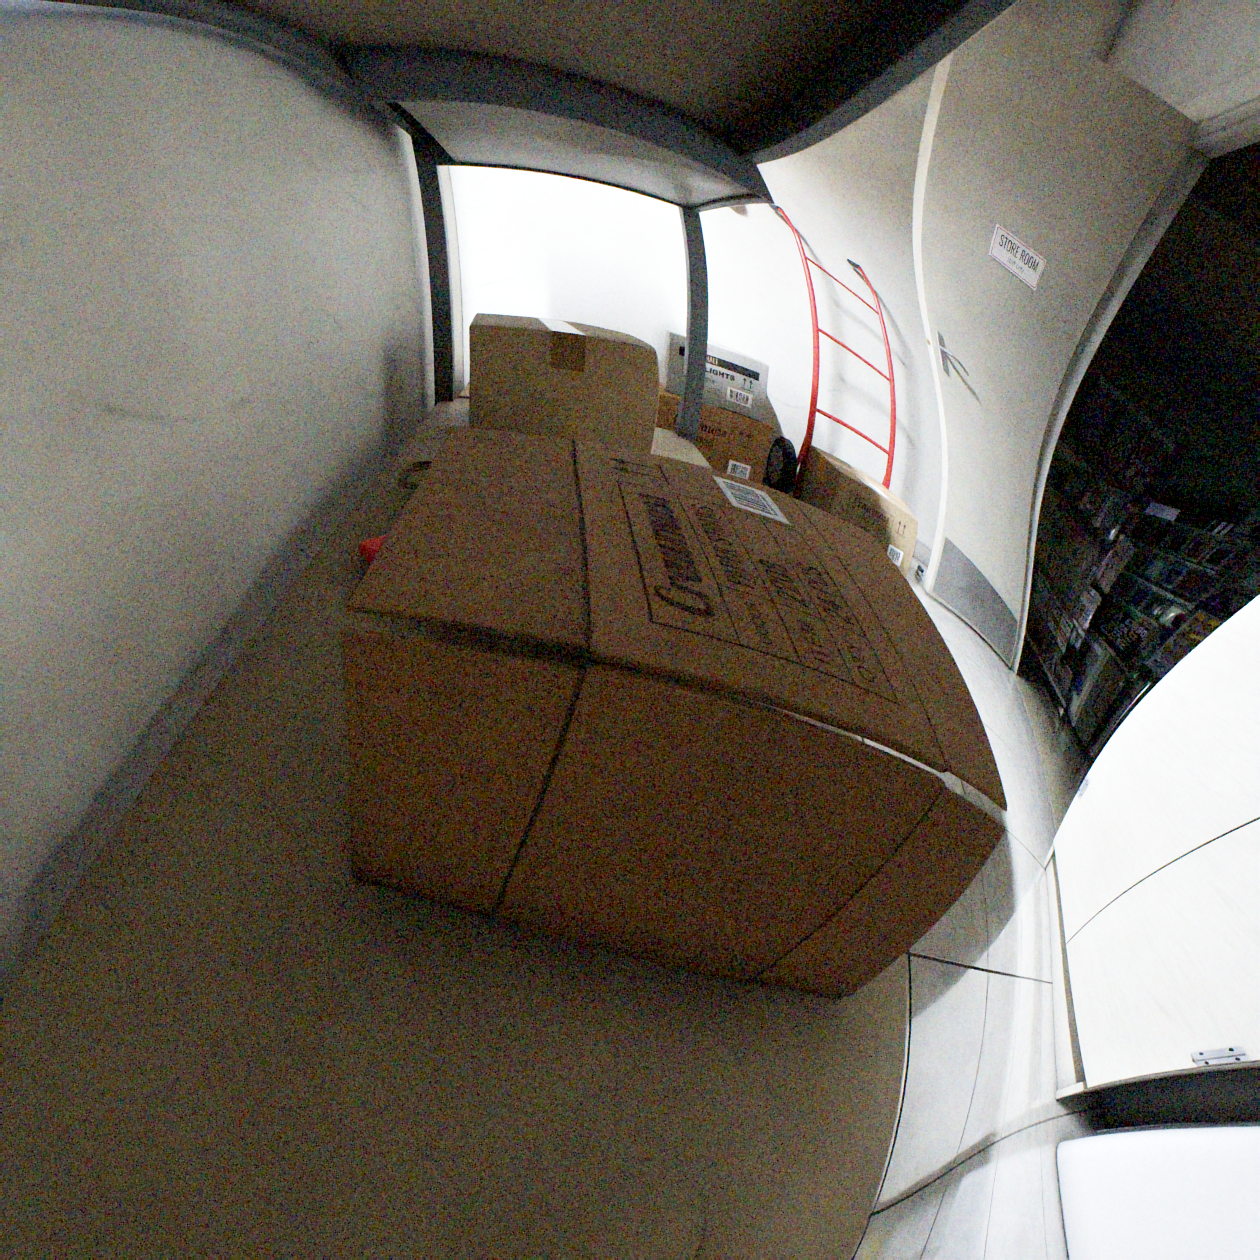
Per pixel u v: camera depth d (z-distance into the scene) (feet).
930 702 0.330
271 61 0.670
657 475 0.739
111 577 1.086
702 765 0.465
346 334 1.827
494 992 0.785
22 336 0.689
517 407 2.072
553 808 0.612
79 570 0.997
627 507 0.653
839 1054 0.530
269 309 1.298
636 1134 0.590
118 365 0.901
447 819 0.718
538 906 0.775
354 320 1.863
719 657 0.426
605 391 1.829
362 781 0.736
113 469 0.993
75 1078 0.790
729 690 0.407
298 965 0.873
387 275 2.084
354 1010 0.808
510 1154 0.622
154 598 1.239
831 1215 0.329
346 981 0.842
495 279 3.668
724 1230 0.436
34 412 0.776
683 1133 0.567
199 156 0.786
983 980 0.625
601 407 1.895
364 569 1.661
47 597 0.943
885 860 0.389
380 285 2.031
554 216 2.839
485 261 3.557
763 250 1.647
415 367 2.874
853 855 0.416
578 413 1.967
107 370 0.882
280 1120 0.713
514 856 0.716
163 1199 0.652
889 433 2.087
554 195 2.633
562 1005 0.747
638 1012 0.708
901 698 0.345
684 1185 0.514
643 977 0.742
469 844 0.738
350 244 1.631
